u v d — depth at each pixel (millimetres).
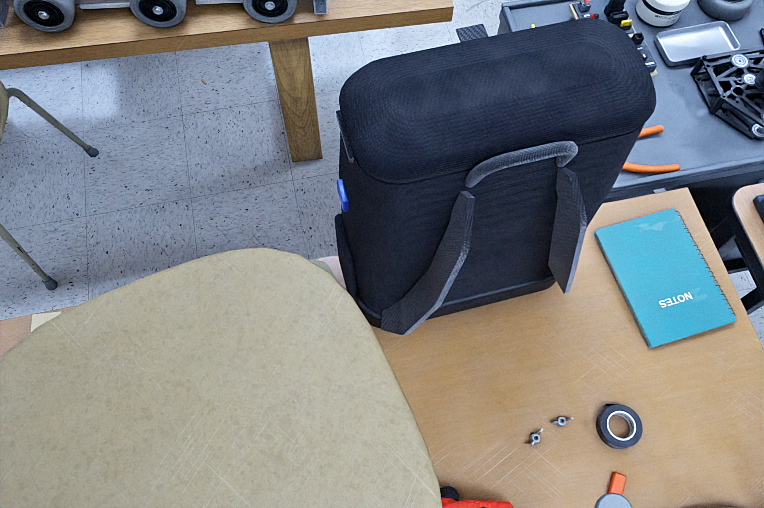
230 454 553
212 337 593
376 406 574
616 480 941
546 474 954
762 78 1182
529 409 992
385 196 673
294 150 1957
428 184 664
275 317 601
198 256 1894
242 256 624
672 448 972
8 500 533
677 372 1020
